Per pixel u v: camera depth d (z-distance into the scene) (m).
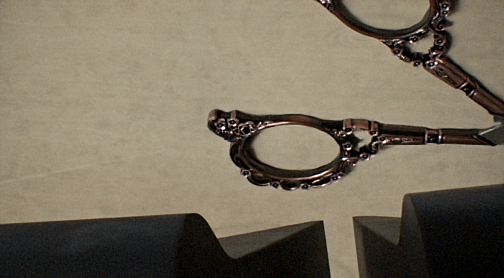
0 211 0.413
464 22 0.357
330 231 0.411
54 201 0.409
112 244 0.104
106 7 0.360
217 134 0.381
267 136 0.387
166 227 0.105
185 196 0.404
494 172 0.392
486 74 0.368
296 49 0.366
